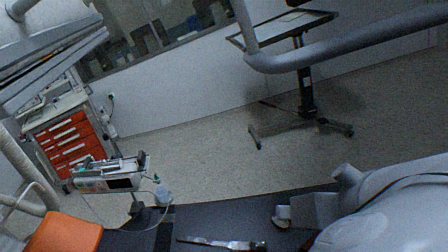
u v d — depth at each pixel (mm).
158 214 561
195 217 466
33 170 969
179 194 1368
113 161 667
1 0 194
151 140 2257
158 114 2205
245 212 364
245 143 1269
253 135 1182
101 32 400
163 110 2149
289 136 973
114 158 699
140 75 2151
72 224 685
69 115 2076
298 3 231
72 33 273
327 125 766
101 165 654
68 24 271
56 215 738
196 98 1862
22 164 953
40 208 1231
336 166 581
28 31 208
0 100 167
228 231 360
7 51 173
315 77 1008
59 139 2150
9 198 1314
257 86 1407
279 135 1052
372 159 441
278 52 1177
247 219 345
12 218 2398
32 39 201
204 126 1823
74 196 2189
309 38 955
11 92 176
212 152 1474
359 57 715
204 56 1654
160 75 2015
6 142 935
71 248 596
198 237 401
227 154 1333
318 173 646
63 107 2081
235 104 1612
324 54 198
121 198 1751
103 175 619
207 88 1750
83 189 685
